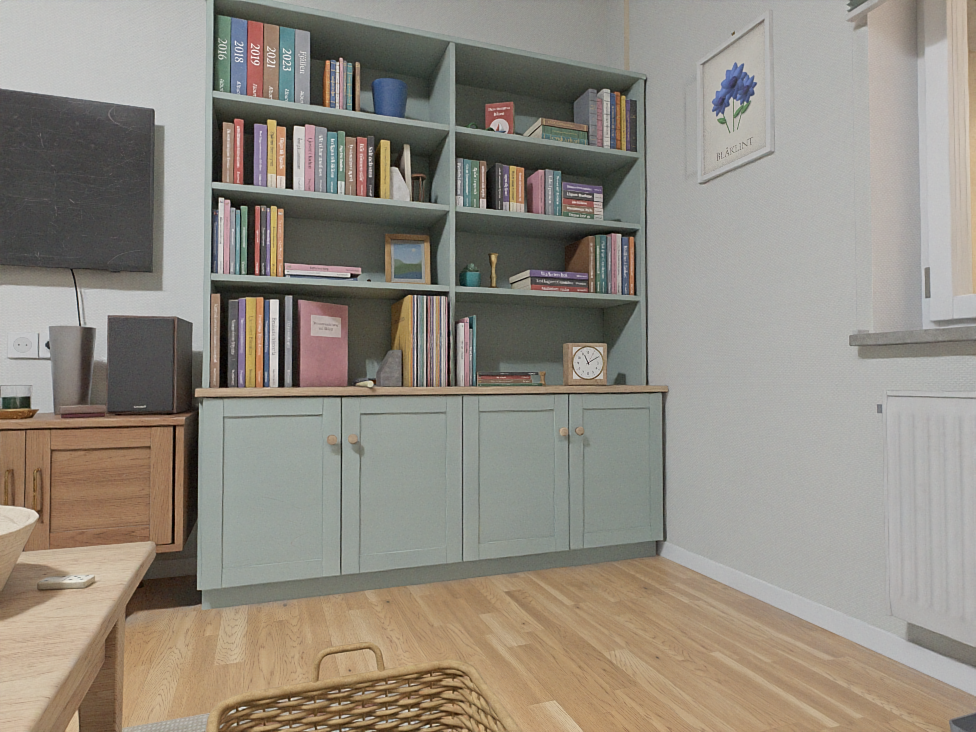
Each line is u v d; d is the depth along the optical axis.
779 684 1.385
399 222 2.374
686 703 1.305
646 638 1.630
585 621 1.745
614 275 2.453
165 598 1.932
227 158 1.968
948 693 1.344
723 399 2.083
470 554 2.074
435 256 2.384
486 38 2.607
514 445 2.146
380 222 2.374
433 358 2.128
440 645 1.589
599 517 2.254
